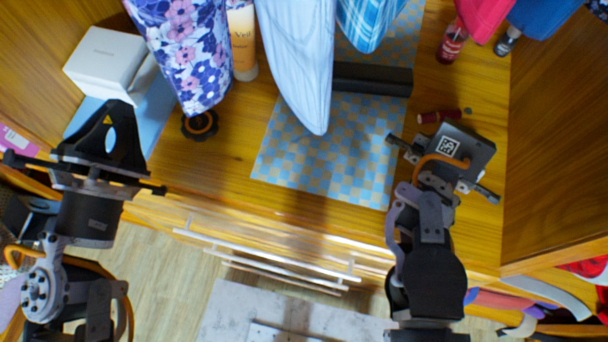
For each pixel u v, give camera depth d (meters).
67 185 0.335
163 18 0.157
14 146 0.777
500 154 0.633
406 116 0.662
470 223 0.585
